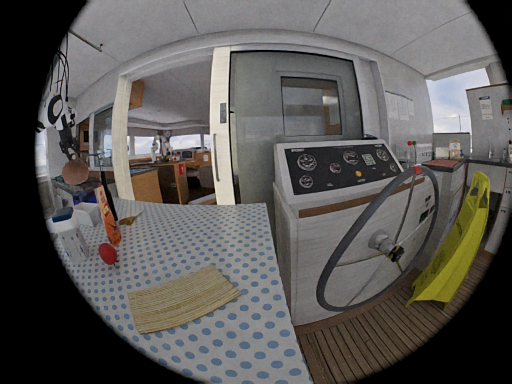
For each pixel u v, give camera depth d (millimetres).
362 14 670
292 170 660
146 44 721
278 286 221
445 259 262
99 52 387
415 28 557
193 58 933
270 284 227
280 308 163
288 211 492
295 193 585
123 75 762
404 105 1224
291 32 1024
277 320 135
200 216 542
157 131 3698
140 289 118
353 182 630
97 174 748
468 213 232
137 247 250
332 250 455
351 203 456
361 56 1006
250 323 126
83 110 672
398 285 549
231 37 859
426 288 262
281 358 54
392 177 657
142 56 833
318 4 664
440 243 523
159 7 424
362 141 833
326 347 257
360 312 467
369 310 453
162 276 188
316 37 1055
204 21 745
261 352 66
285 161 696
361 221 299
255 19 835
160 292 136
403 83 1222
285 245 544
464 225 231
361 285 508
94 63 439
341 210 452
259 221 521
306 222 432
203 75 1534
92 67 456
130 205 520
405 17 502
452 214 521
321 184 618
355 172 668
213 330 97
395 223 501
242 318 136
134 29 476
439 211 573
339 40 1086
